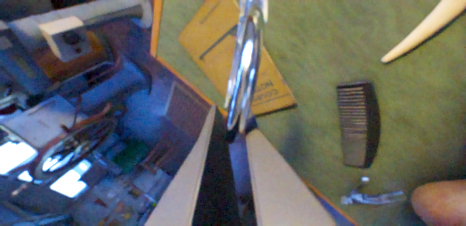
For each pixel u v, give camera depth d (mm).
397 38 162
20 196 3432
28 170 1269
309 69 222
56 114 1500
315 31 190
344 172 321
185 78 366
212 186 72
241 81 57
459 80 160
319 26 185
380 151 253
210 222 64
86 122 1425
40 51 1615
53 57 1680
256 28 58
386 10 153
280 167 56
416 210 245
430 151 218
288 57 225
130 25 1618
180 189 63
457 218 194
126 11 1277
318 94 240
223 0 210
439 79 167
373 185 308
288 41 211
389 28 160
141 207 5233
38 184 3614
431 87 174
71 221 4423
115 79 1940
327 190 389
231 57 262
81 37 1032
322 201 1855
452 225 198
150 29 1523
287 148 356
